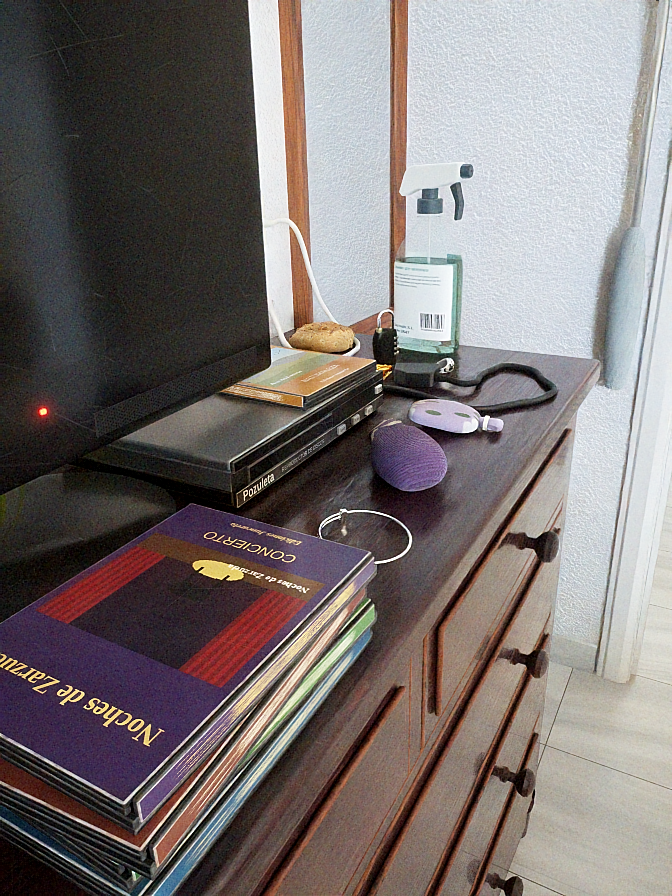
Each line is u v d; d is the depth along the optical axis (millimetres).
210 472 565
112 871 264
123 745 274
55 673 313
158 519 524
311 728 355
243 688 301
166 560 397
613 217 1281
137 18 476
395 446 586
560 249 1344
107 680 308
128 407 530
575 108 1249
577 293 1358
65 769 264
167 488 596
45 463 472
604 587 1548
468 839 757
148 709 291
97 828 257
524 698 925
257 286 649
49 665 318
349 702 372
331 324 1032
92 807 262
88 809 264
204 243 574
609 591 1534
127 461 609
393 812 528
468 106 1333
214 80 552
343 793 413
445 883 694
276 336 1093
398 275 962
